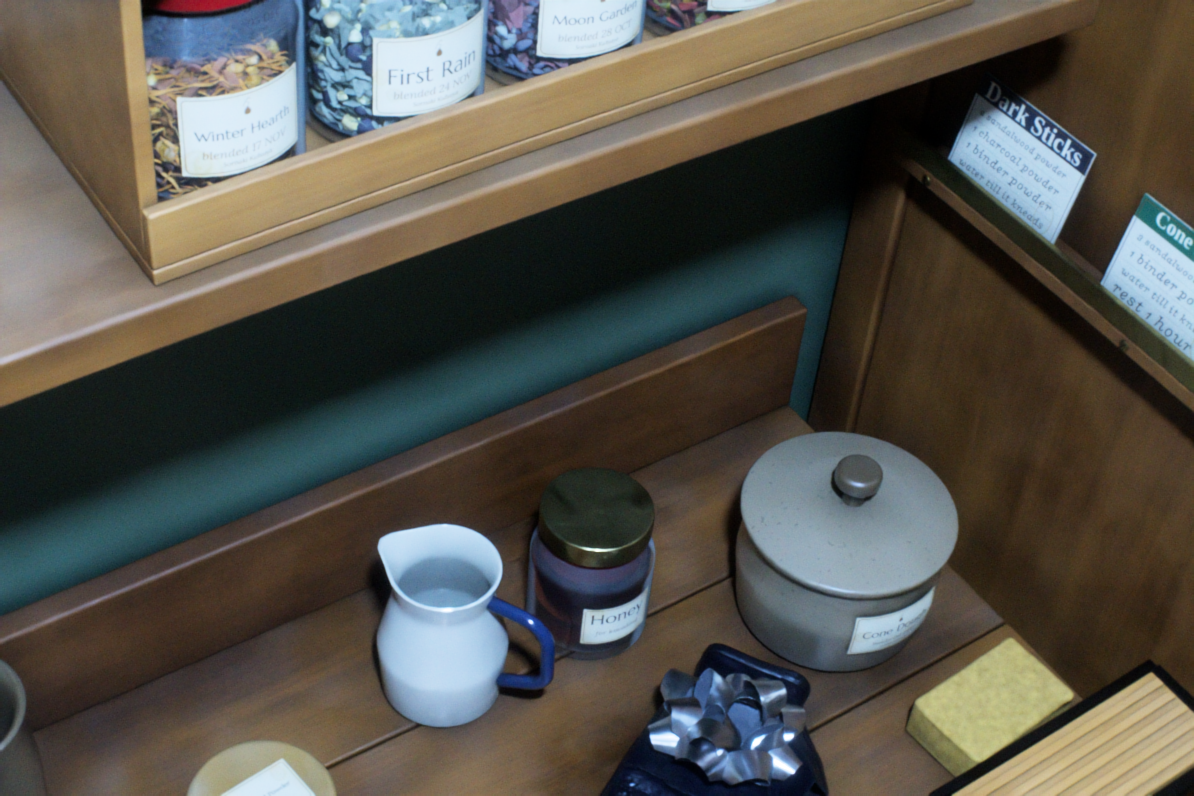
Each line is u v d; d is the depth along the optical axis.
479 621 1.102
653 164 0.830
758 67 0.854
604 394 1.245
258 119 0.713
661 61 0.812
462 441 1.200
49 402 0.996
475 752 1.141
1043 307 1.182
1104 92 1.069
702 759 1.078
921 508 1.181
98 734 1.124
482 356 1.188
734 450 1.350
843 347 1.376
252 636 1.187
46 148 0.778
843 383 1.392
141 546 1.111
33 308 0.704
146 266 0.718
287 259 0.738
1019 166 1.138
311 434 1.139
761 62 0.854
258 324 1.054
